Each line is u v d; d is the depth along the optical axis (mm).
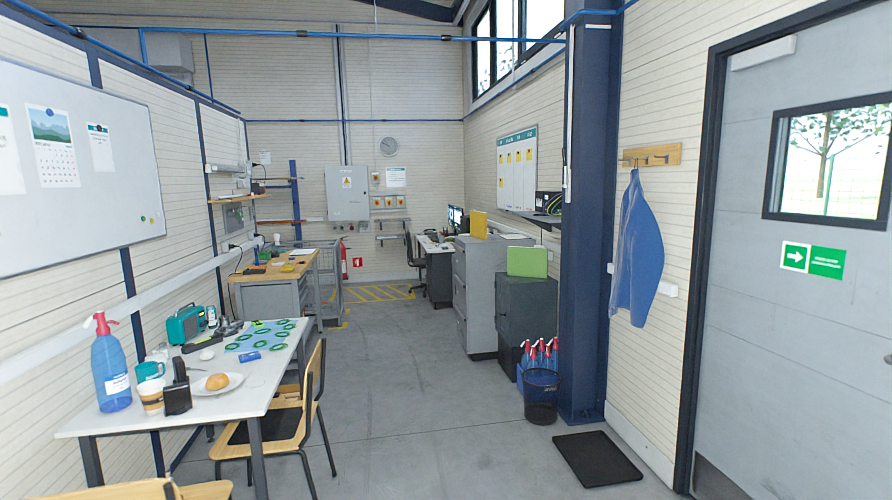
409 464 2336
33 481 1409
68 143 1641
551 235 3404
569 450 2413
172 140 2522
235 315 3440
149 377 1739
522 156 3920
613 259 2522
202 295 2825
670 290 1984
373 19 5923
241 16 5526
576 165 2421
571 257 2548
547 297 3143
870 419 1270
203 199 2927
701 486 1976
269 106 5887
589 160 2504
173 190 2500
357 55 5968
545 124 3401
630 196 2120
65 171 1616
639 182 2113
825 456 1408
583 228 2573
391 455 2416
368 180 6291
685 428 2002
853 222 1283
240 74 5756
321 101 5991
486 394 3066
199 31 2352
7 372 1289
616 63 2355
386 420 2768
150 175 2230
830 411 1384
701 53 1772
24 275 1418
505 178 4464
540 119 3496
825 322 1384
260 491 1662
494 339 3614
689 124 1862
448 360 3653
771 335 1579
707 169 1785
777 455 1582
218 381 1711
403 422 2740
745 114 1637
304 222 6237
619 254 2270
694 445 2009
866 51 1229
